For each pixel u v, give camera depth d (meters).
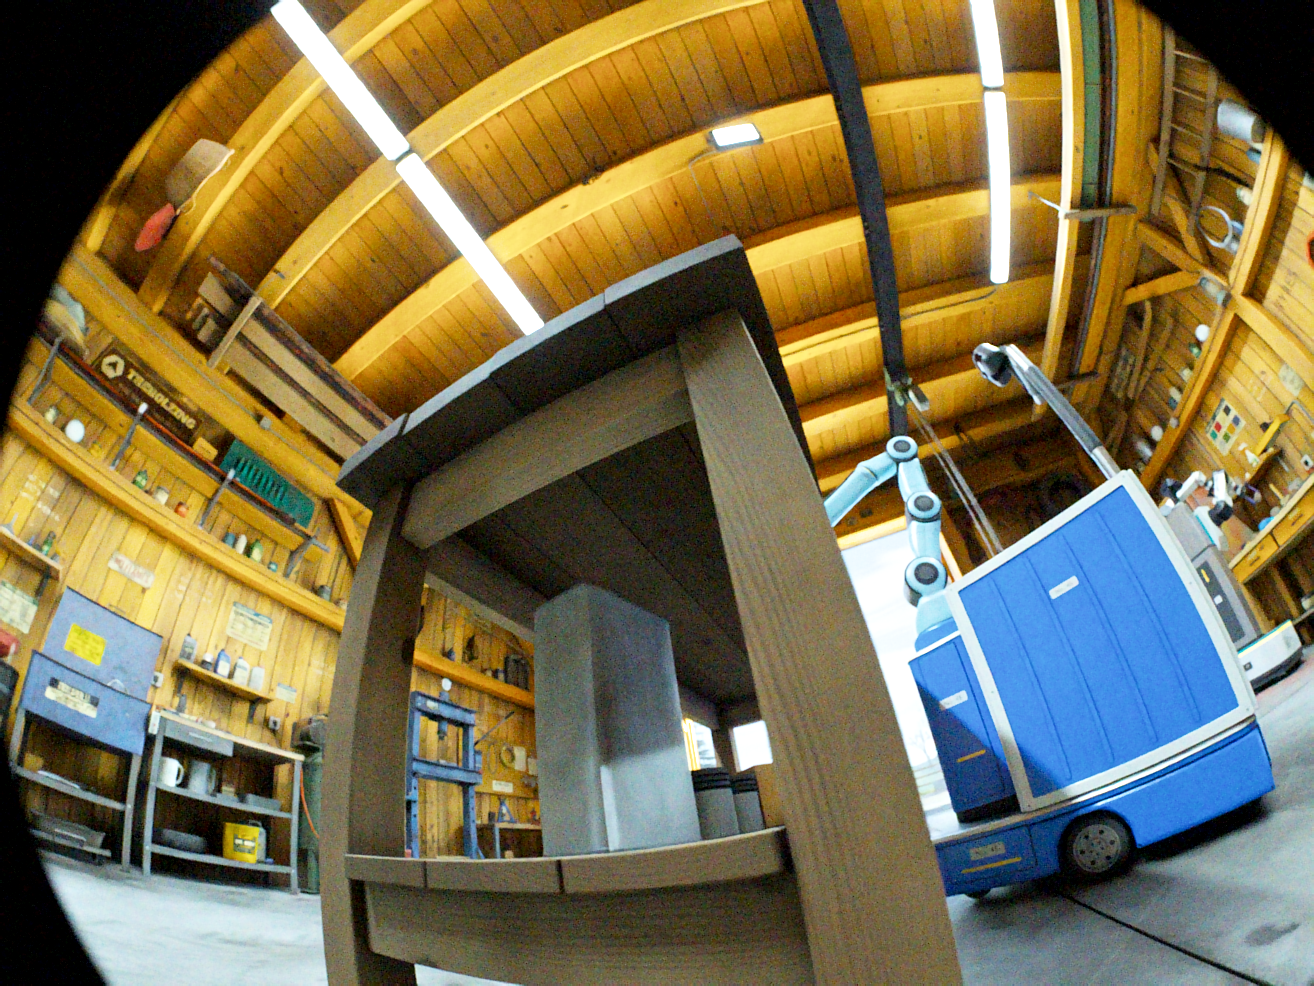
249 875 1.723
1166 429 2.822
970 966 0.472
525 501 0.628
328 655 3.029
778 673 0.254
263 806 1.777
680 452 0.606
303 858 2.164
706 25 1.431
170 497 1.858
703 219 2.596
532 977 0.228
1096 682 0.654
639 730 0.480
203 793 1.440
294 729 2.399
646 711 0.504
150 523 1.657
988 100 1.606
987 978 0.413
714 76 1.731
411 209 2.039
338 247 2.044
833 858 0.201
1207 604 0.506
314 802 2.166
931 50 1.508
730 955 0.205
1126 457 3.700
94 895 0.374
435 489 0.515
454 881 0.251
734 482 0.324
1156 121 1.253
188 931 0.508
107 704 0.987
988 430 4.467
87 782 0.914
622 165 2.023
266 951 0.598
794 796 0.221
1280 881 0.202
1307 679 0.881
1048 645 0.743
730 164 2.267
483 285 2.677
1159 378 2.766
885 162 2.273
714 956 0.207
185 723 1.427
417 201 2.007
